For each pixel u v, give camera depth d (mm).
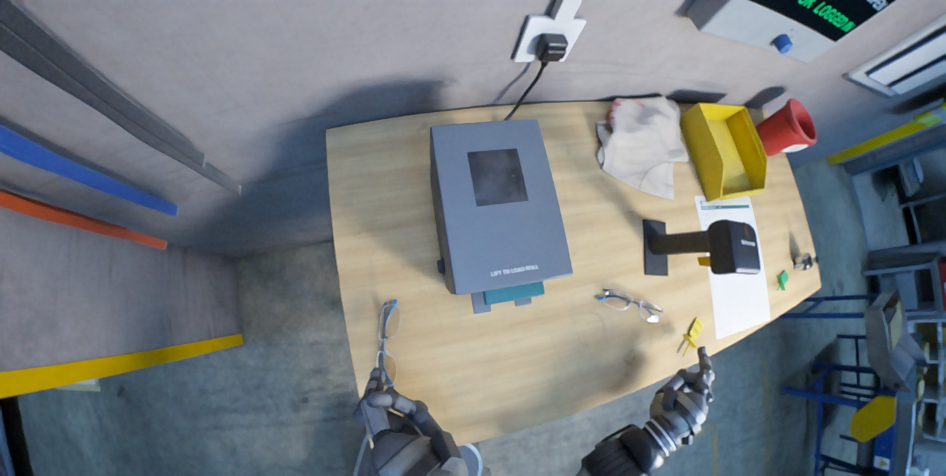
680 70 450
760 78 468
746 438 1303
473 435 406
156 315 740
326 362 1243
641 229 492
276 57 305
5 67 124
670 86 505
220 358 1190
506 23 330
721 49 384
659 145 502
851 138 1005
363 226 453
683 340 460
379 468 184
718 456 1271
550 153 504
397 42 334
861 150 1505
